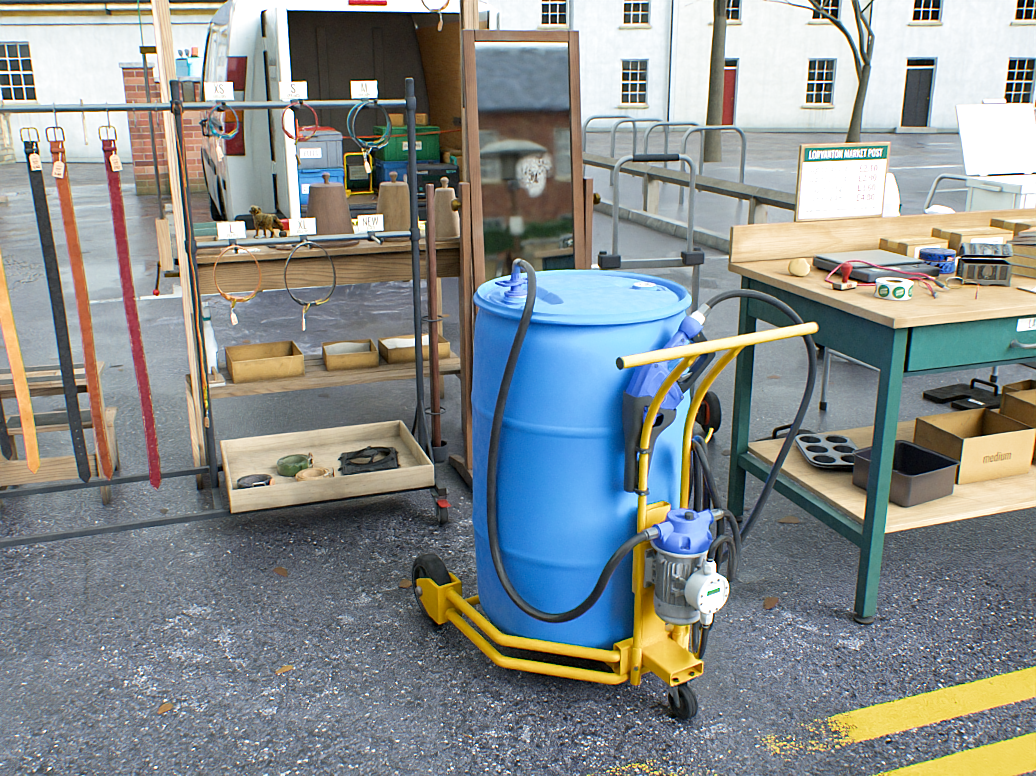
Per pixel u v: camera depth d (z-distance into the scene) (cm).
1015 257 286.9
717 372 208.1
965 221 328.5
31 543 289.3
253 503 304.7
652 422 211.1
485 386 229.6
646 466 215.4
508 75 323.5
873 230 317.5
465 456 352.9
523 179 331.4
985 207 421.4
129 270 295.9
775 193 759.6
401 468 318.2
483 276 332.0
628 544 209.1
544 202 335.3
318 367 403.9
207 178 912.3
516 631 240.4
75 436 304.0
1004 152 436.1
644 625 231.0
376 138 711.6
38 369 338.8
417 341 330.5
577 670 233.5
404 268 378.4
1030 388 349.8
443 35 745.8
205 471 338.9
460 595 260.2
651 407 208.9
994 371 467.4
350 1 611.5
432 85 813.7
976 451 287.7
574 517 224.9
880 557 261.2
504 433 226.6
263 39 599.1
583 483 222.4
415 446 339.1
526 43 323.5
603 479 222.4
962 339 249.3
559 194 336.5
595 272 258.2
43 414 362.0
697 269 394.4
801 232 309.0
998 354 254.6
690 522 213.2
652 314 216.8
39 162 279.6
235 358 404.5
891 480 276.2
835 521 273.2
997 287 269.6
